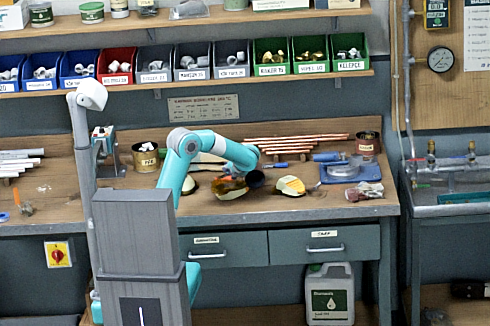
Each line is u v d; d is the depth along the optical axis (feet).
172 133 10.541
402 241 13.468
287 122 12.979
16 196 11.488
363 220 11.446
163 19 11.993
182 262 10.109
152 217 9.668
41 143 13.159
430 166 12.316
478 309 13.113
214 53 12.269
